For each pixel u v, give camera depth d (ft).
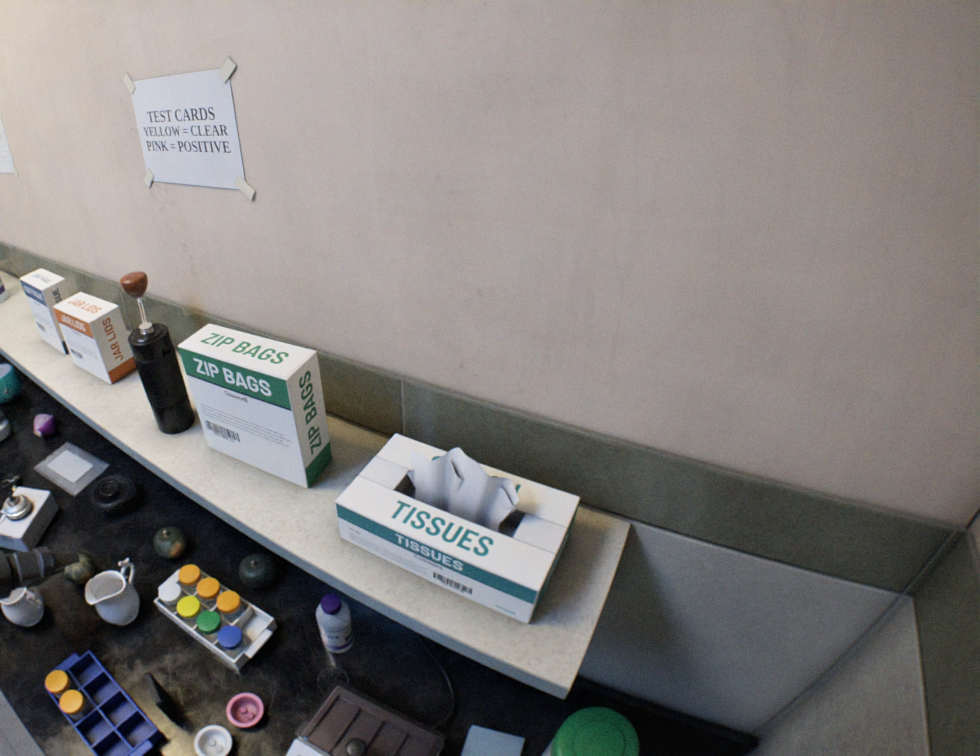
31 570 2.486
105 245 3.067
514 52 1.225
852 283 0.880
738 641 1.381
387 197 1.675
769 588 1.245
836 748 0.883
